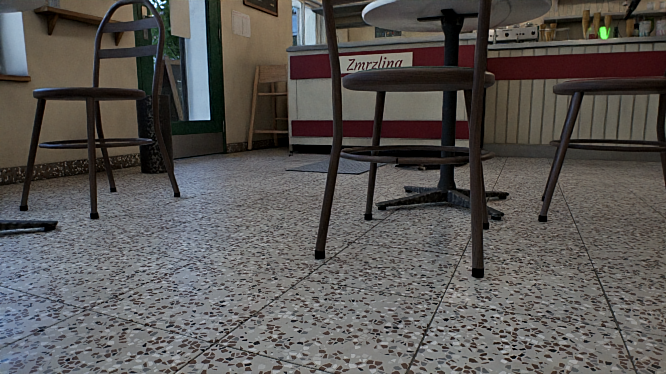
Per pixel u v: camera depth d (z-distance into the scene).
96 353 0.663
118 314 0.795
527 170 2.750
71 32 2.596
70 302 0.845
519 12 1.570
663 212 1.571
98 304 0.839
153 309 0.816
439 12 1.575
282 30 4.807
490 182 2.283
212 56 3.784
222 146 3.989
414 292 0.888
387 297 0.865
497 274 0.982
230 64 4.016
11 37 2.389
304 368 0.624
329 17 1.032
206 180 2.417
